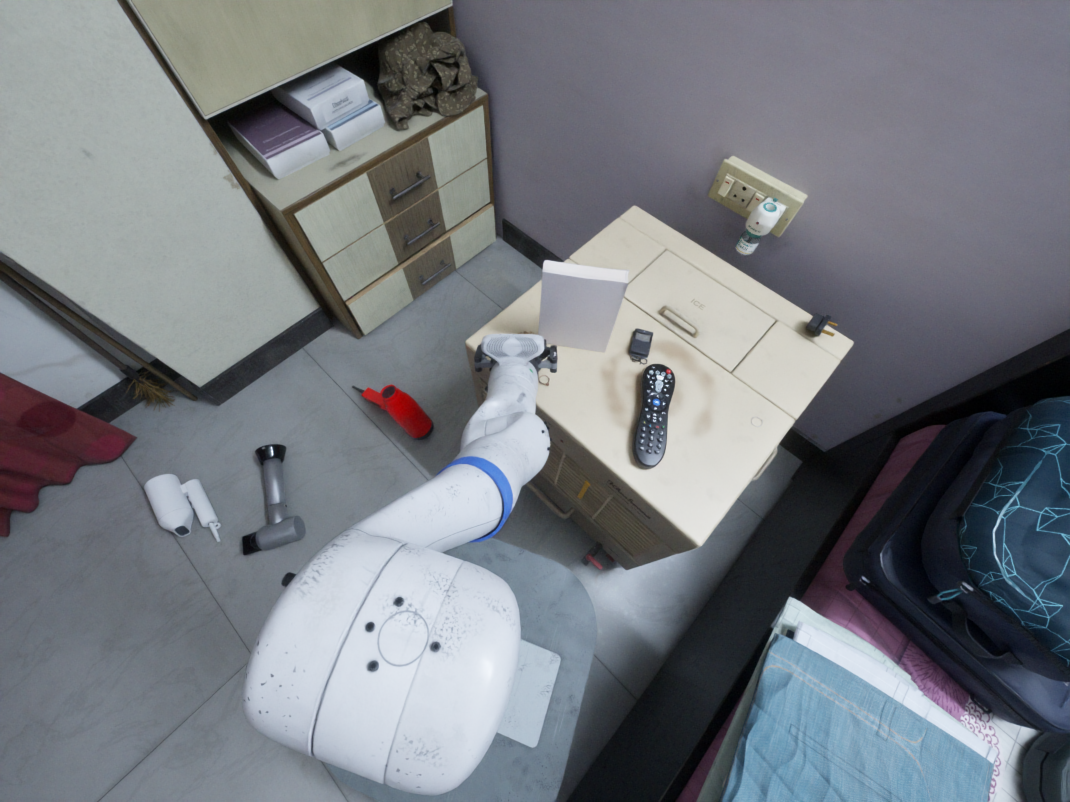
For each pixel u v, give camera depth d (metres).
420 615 0.171
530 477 0.451
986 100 0.584
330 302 1.368
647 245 0.916
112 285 0.945
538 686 0.780
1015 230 0.648
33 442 1.082
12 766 0.962
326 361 1.430
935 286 0.768
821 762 0.522
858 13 0.616
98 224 0.860
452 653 0.164
